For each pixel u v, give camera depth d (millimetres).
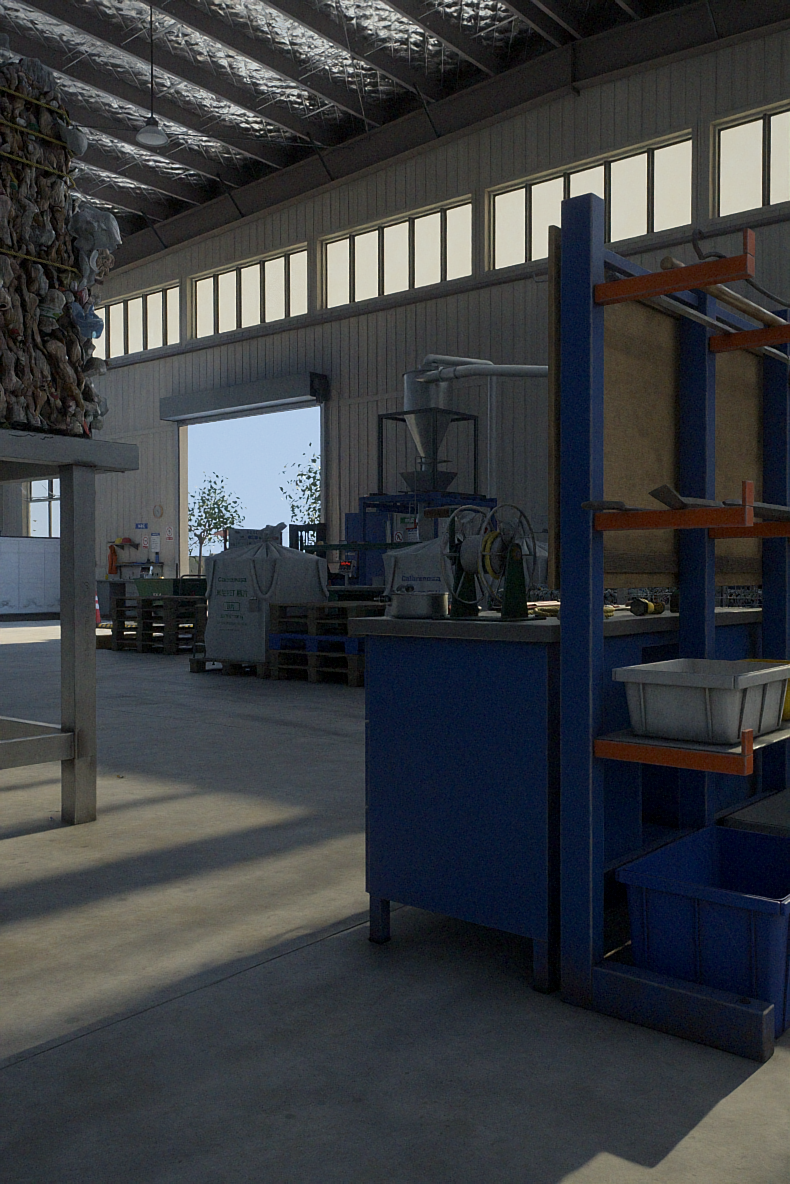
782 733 2301
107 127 17770
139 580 16703
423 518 14226
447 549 8390
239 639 9894
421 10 14800
